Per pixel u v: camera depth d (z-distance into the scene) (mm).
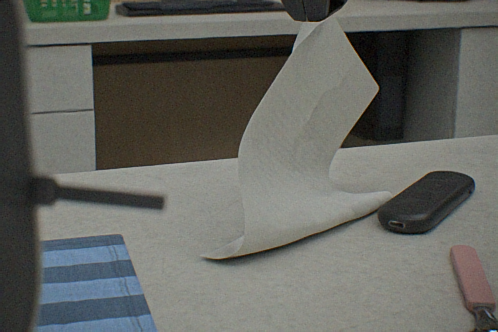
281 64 2538
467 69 1999
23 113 147
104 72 2370
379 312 395
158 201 150
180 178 615
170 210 543
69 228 510
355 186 594
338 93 568
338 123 585
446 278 434
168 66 2426
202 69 2462
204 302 406
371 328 379
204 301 407
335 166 646
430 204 516
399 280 431
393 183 601
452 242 485
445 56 2040
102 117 2398
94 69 2359
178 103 2461
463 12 1955
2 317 142
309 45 519
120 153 2439
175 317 390
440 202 521
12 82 142
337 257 463
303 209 485
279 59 2533
